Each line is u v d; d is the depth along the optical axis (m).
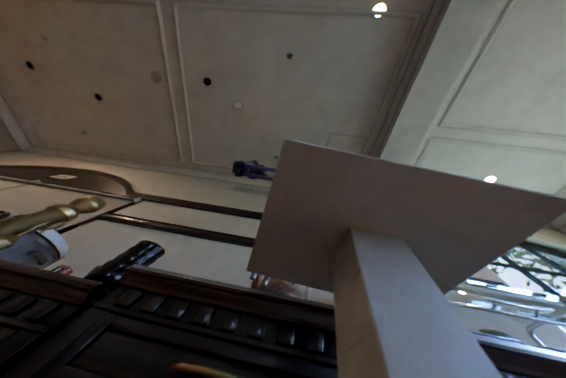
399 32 1.790
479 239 0.305
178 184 2.544
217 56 2.140
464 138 2.153
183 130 2.680
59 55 2.427
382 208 0.305
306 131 2.404
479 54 1.770
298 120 2.351
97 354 0.325
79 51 2.361
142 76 2.390
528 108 1.921
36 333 0.358
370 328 0.169
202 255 1.308
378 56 1.906
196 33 2.061
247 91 2.277
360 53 1.917
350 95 2.121
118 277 0.547
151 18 2.058
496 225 0.287
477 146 2.172
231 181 2.872
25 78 2.671
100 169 2.788
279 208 0.340
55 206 0.436
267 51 2.038
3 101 2.907
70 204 0.466
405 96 1.919
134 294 0.431
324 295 1.101
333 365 0.349
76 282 0.437
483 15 1.507
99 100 2.653
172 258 1.251
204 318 0.396
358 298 0.209
